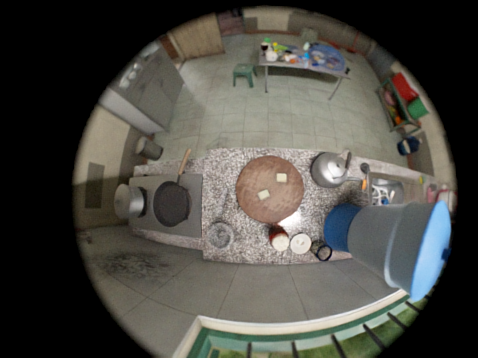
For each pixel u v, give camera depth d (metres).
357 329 0.216
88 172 0.548
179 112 1.514
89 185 0.576
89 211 0.578
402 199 0.678
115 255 0.399
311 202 0.661
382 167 0.671
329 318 0.250
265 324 0.251
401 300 0.231
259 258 0.650
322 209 0.660
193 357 0.135
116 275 0.268
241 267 0.598
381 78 1.469
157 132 1.503
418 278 0.129
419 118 0.988
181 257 0.619
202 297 0.336
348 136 1.498
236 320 0.259
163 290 0.313
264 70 1.546
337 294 0.349
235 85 1.530
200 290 0.372
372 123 1.513
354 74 1.565
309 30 1.312
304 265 0.619
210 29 0.959
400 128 1.395
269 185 0.622
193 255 0.676
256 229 0.656
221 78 1.540
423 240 0.138
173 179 0.713
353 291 0.343
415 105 0.832
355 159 0.672
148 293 0.268
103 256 0.332
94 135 0.529
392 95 1.336
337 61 0.960
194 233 0.701
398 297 0.247
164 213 0.657
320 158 0.568
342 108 1.518
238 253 0.651
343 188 0.665
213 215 0.658
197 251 0.748
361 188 0.665
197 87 1.535
